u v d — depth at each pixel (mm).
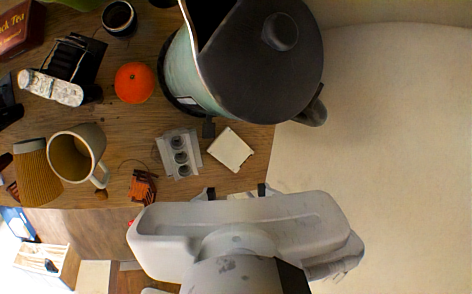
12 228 634
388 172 348
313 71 119
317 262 91
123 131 275
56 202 253
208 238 105
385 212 346
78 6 133
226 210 147
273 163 898
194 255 99
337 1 287
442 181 188
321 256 95
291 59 106
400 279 236
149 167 319
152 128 295
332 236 96
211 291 58
